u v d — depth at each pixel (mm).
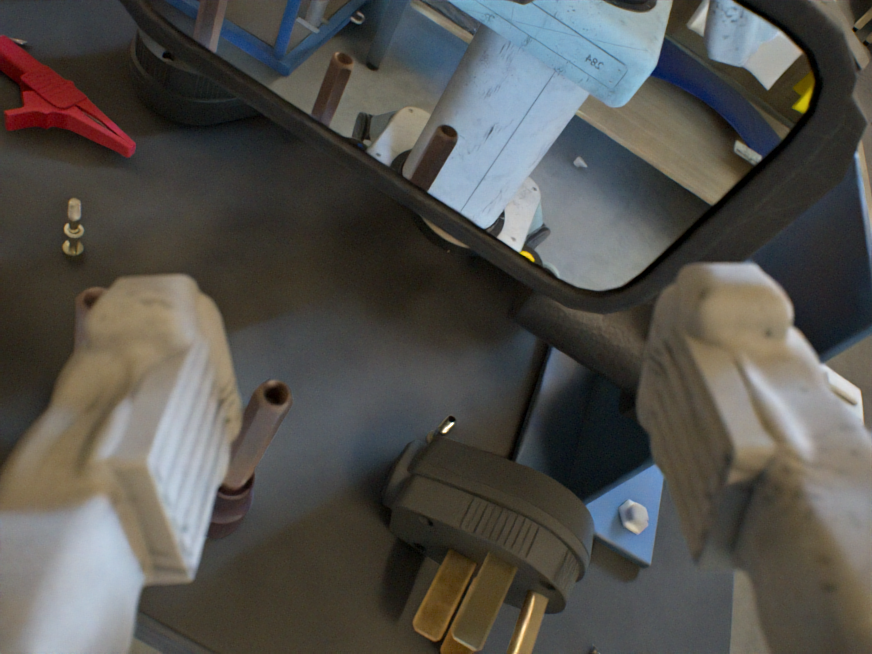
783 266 270
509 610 300
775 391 100
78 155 334
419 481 273
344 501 296
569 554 261
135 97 370
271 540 274
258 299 333
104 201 327
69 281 297
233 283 332
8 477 88
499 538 252
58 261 300
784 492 86
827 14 155
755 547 93
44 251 300
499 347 382
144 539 95
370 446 315
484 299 398
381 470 311
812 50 159
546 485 265
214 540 265
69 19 381
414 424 332
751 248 208
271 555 271
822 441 90
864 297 214
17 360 270
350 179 405
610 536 337
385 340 352
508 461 273
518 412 363
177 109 363
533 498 260
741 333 105
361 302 359
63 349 280
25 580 74
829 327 222
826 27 154
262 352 318
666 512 368
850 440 90
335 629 266
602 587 326
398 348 353
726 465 90
